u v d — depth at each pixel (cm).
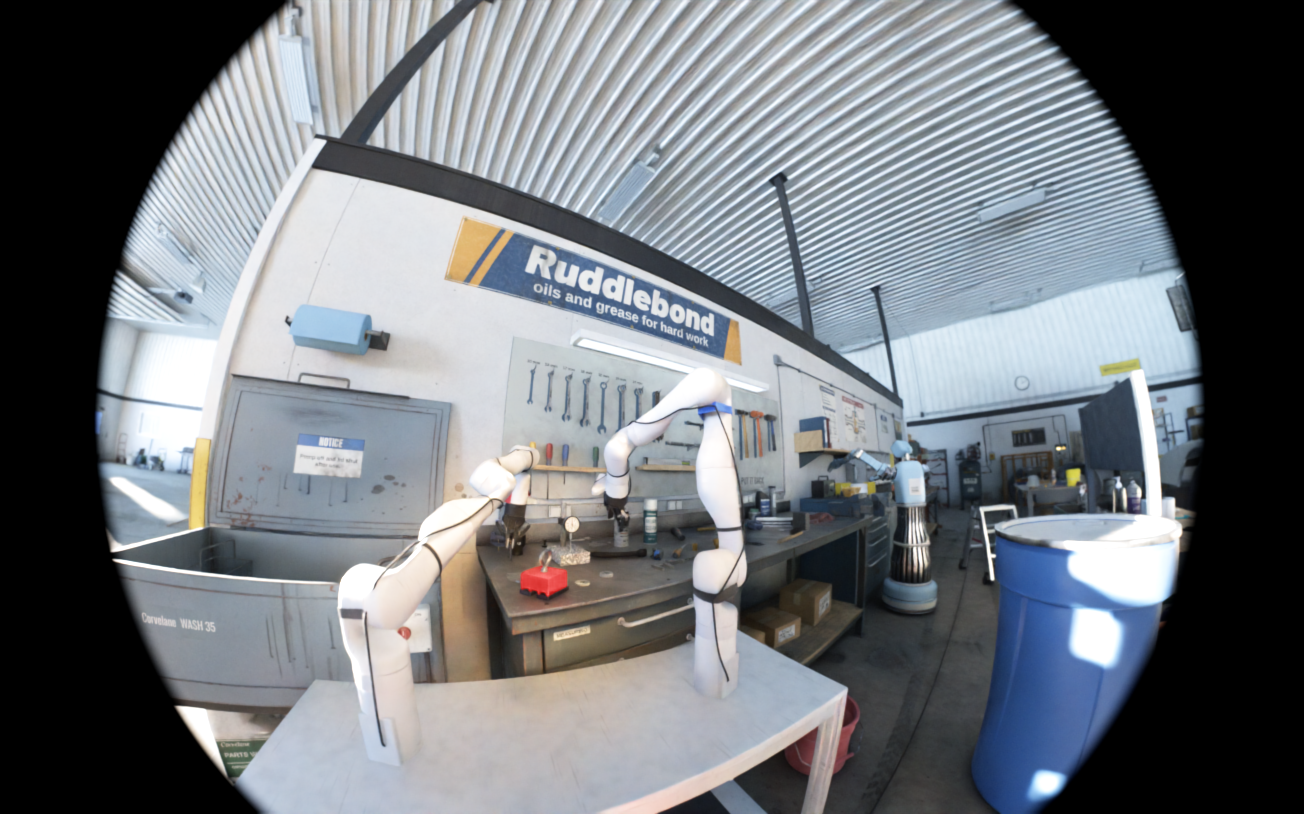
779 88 267.3
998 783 41.1
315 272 92.6
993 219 372.0
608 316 177.6
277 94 169.4
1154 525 36.4
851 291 684.9
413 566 41.6
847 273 616.6
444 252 127.2
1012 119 202.0
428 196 123.1
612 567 102.7
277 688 36.1
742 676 62.9
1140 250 256.7
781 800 70.7
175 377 601.0
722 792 68.4
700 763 37.9
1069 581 44.6
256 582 39.7
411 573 40.6
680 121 325.4
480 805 26.3
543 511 138.1
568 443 151.7
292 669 39.7
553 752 39.2
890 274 592.3
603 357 169.8
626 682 61.9
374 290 107.9
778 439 260.2
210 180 218.9
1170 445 263.4
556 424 149.4
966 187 330.3
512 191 147.4
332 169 92.9
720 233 538.1
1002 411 634.6
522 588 73.9
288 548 74.0
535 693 55.1
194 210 246.7
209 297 486.1
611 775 35.4
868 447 413.1
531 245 154.1
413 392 115.3
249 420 73.2
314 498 84.0
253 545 66.3
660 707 53.2
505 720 45.4
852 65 219.6
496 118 303.3
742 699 54.4
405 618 37.4
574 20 199.2
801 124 307.8
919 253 511.3
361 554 89.5
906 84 221.0
